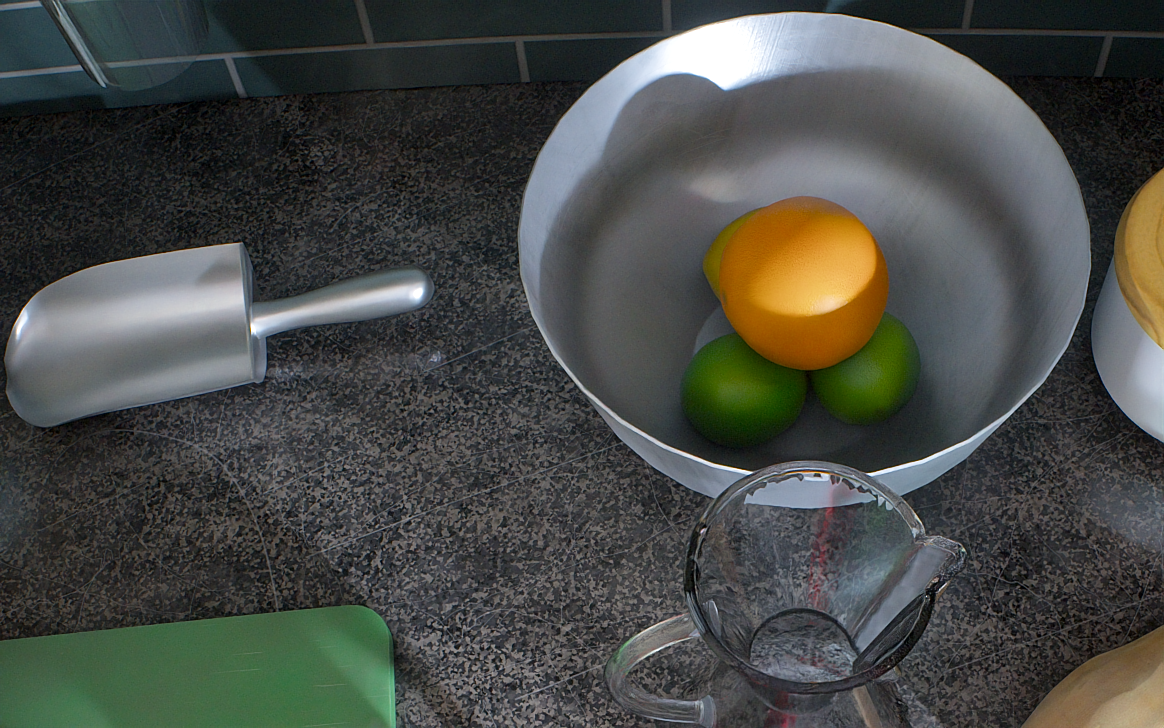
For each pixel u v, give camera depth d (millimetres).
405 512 758
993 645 739
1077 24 806
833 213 680
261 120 832
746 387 722
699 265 783
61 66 800
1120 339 727
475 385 780
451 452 768
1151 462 770
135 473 764
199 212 813
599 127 715
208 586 745
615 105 714
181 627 727
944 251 769
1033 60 833
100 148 827
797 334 684
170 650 723
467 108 834
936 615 744
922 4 792
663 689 731
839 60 732
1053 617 744
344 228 809
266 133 829
